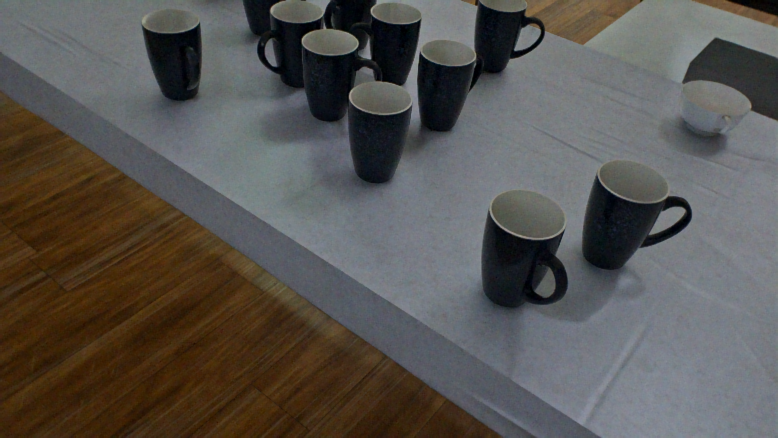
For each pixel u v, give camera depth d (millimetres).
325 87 963
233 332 1654
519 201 738
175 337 1629
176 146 941
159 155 928
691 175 989
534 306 764
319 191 891
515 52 1159
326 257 796
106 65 1093
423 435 1481
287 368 1586
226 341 1632
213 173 901
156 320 1663
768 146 1069
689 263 841
